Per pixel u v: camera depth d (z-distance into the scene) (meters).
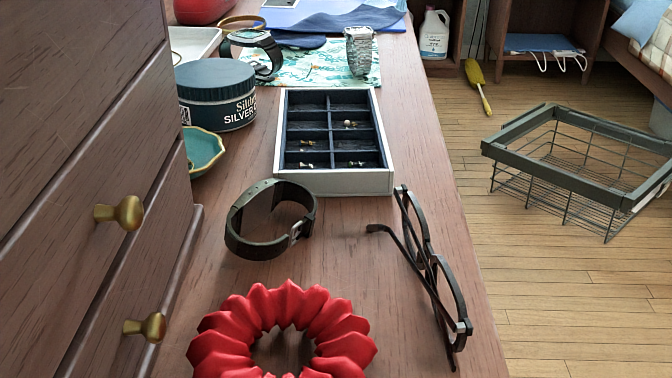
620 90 2.898
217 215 0.434
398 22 0.845
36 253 0.195
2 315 0.176
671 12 2.216
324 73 0.679
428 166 0.498
